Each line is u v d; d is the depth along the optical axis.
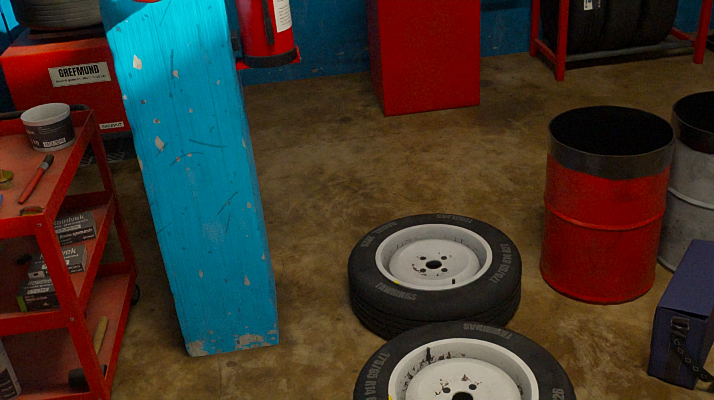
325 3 4.314
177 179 2.064
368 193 3.218
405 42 3.722
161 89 1.931
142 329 2.523
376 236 2.592
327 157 3.556
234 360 2.349
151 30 1.854
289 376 2.266
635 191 2.224
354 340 2.387
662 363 2.098
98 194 2.451
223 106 1.978
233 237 2.181
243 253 2.213
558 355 2.252
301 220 3.065
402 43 3.723
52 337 2.335
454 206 3.065
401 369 2.014
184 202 2.102
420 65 3.793
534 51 4.520
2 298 2.045
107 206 2.458
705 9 4.057
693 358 2.024
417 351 2.068
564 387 1.903
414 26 3.688
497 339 2.082
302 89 4.367
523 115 3.798
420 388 1.972
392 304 2.275
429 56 3.775
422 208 3.072
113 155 3.486
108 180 2.435
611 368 2.187
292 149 3.664
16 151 2.202
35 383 2.155
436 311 2.235
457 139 3.614
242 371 2.302
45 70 3.340
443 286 2.318
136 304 2.649
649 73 4.155
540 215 2.952
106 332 2.335
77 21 3.274
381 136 3.714
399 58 3.760
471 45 3.775
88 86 3.401
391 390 1.945
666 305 2.024
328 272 2.727
